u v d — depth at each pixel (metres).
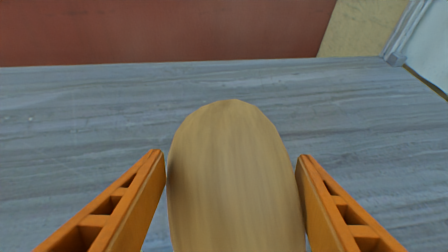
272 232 0.077
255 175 0.082
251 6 0.866
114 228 0.060
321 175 0.082
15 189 0.312
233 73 0.546
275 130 0.090
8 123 0.388
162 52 0.903
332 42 0.986
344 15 0.906
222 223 0.081
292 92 0.513
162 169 0.095
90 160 0.352
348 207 0.070
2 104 0.416
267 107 0.471
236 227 0.079
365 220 0.064
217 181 0.085
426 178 0.381
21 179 0.322
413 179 0.377
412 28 0.593
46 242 0.055
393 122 0.471
